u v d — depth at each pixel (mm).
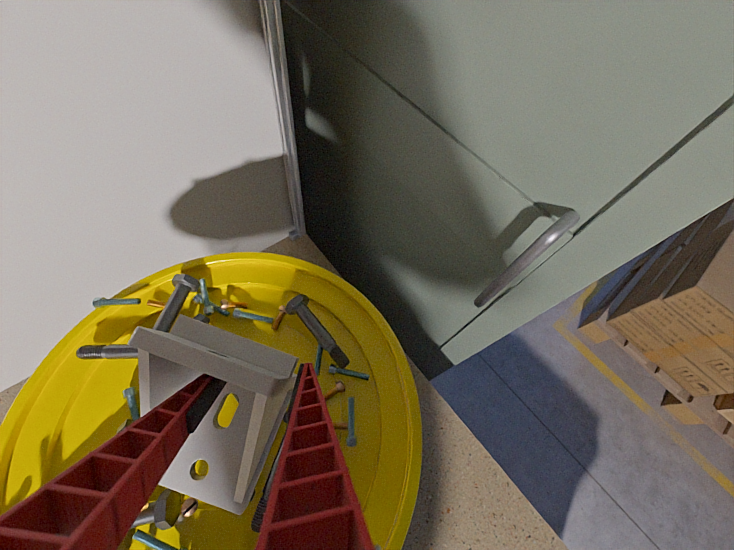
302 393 108
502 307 532
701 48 224
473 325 631
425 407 631
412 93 451
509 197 407
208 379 116
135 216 482
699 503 1236
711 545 1173
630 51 253
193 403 103
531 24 296
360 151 633
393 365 291
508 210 419
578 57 281
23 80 303
